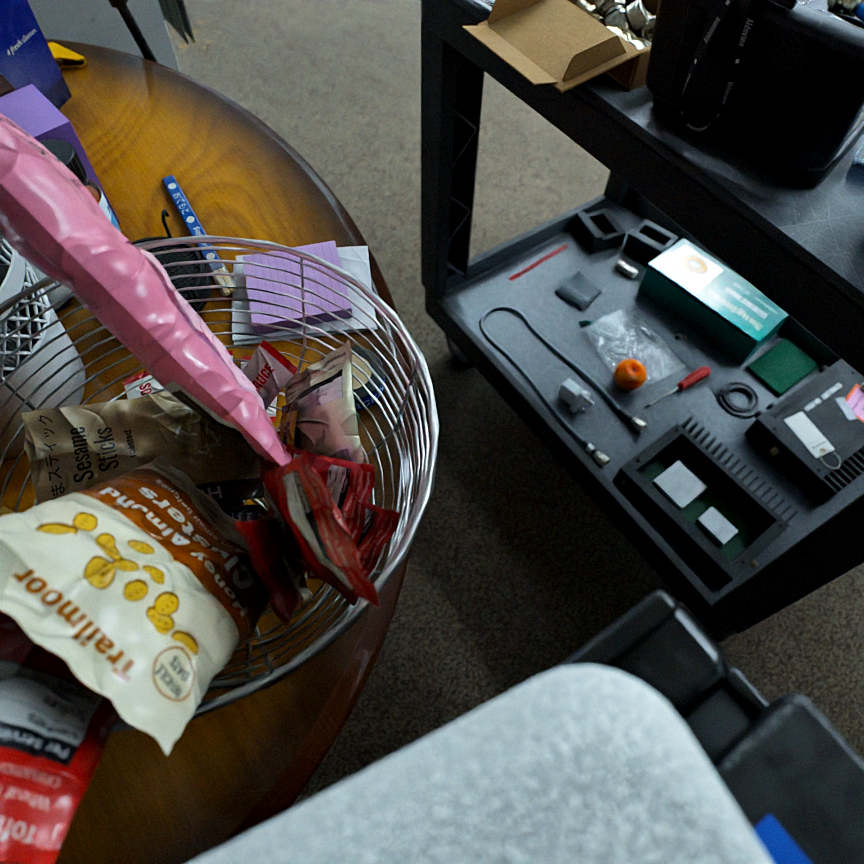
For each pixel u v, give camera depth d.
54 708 0.252
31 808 0.219
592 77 0.665
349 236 0.698
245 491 0.454
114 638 0.259
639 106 0.700
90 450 0.422
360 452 0.418
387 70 2.192
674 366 1.337
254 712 0.453
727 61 0.565
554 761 0.143
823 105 0.536
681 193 0.674
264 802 0.425
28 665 0.263
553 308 1.410
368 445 0.566
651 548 1.107
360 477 0.394
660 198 0.701
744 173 0.645
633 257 1.497
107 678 0.248
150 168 0.750
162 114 0.804
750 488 1.196
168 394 0.457
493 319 1.390
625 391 1.302
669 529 1.125
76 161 0.571
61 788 0.228
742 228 0.632
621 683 0.175
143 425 0.440
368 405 0.583
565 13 0.717
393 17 2.376
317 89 2.126
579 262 1.484
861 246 0.596
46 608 0.250
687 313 1.371
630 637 0.230
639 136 0.682
